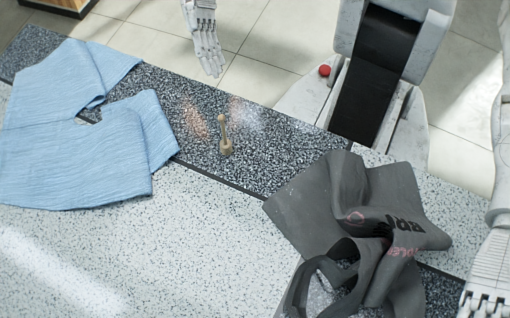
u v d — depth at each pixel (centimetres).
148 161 72.2
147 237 66.9
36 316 60.5
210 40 67.4
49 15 193.1
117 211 68.8
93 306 61.7
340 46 80.7
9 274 63.4
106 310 61.5
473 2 195.7
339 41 79.5
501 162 44.1
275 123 75.8
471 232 66.4
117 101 78.2
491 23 189.2
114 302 62.1
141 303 62.2
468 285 41.9
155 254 65.6
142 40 182.0
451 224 67.1
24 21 192.6
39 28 88.4
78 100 77.3
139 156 70.5
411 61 74.3
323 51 177.8
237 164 72.4
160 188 70.6
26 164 72.4
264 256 65.5
